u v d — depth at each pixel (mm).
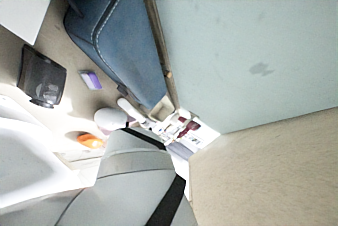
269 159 143
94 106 272
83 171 1404
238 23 124
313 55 112
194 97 384
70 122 264
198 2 128
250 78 180
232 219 105
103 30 113
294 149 127
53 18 131
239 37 136
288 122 194
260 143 199
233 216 107
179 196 52
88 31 121
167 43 220
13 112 160
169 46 224
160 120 552
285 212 79
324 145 104
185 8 142
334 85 124
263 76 164
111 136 87
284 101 182
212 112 412
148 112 382
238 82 203
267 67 149
